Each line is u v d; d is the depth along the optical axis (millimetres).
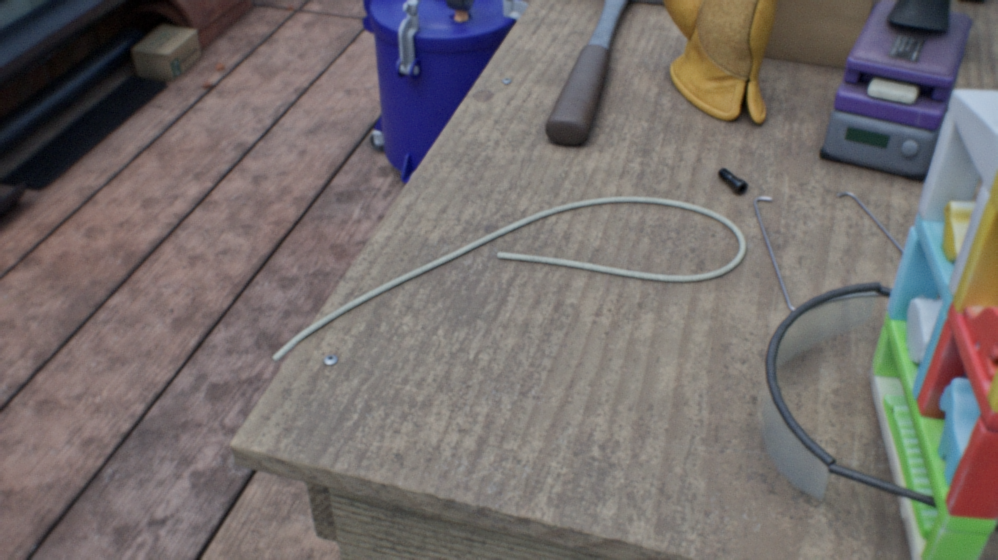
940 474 450
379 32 1932
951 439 443
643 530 487
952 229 460
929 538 453
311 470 524
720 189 721
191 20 2618
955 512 429
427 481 511
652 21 944
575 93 783
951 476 439
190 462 1560
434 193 717
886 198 712
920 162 717
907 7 719
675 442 532
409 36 1864
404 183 2176
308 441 532
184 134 2338
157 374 1713
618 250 664
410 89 1956
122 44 2579
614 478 513
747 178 732
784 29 863
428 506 513
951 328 441
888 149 721
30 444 1590
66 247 1995
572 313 614
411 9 1849
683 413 548
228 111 2423
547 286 635
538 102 822
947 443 448
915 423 482
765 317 611
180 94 2488
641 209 701
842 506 499
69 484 1527
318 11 2876
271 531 1458
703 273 645
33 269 1940
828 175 735
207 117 2400
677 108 814
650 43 907
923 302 499
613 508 498
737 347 590
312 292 1885
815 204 706
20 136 2275
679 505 499
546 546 553
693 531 487
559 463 520
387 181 2183
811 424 542
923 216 488
